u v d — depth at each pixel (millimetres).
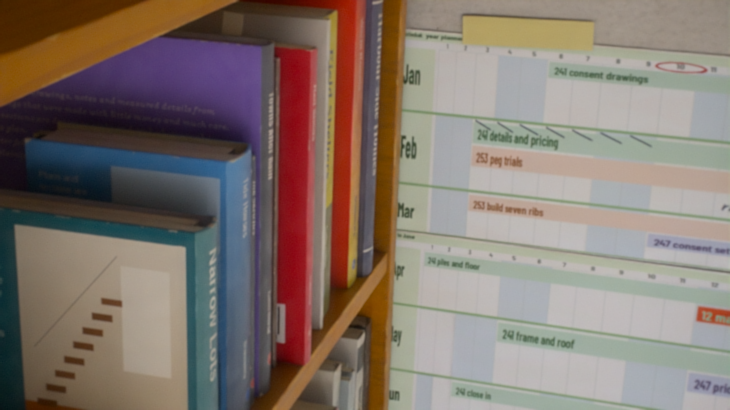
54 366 761
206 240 717
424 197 1146
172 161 757
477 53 1092
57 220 728
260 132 799
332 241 1033
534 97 1091
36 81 491
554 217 1120
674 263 1105
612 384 1154
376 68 1015
